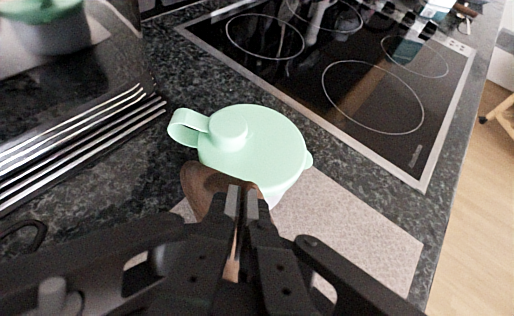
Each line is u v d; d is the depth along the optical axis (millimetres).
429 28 709
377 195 364
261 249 83
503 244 1480
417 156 419
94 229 268
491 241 1476
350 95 479
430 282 305
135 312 60
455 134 480
